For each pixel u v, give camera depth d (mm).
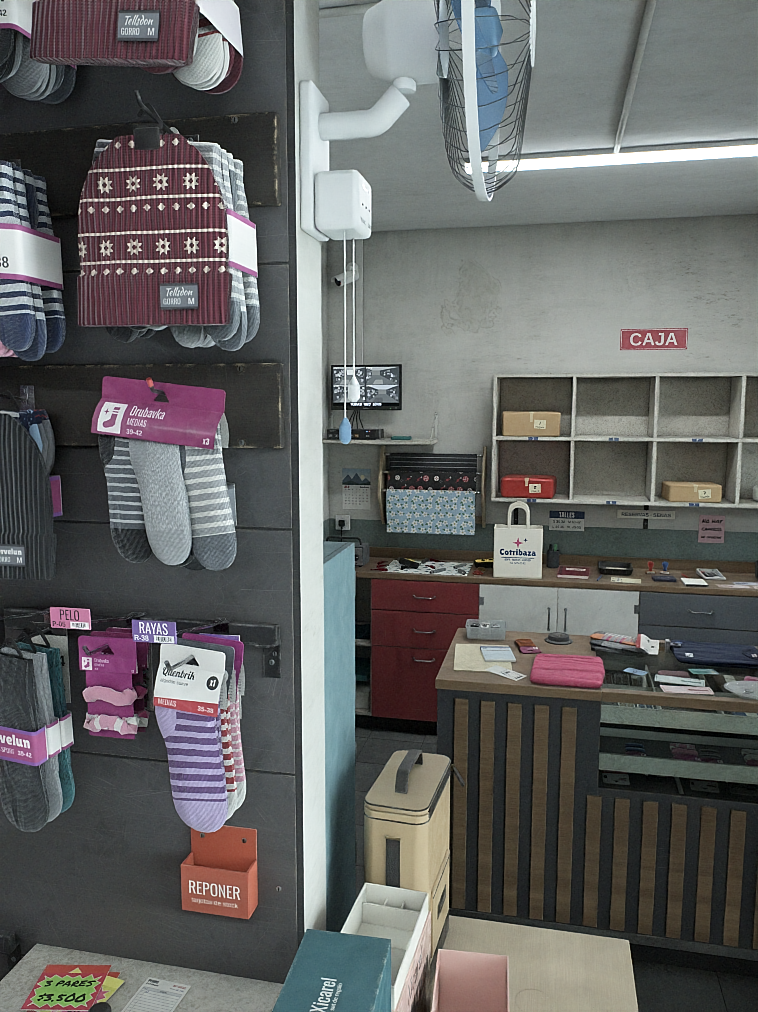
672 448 4354
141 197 1010
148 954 1327
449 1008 1400
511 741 2597
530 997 1456
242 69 1111
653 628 4066
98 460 1234
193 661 1129
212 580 1218
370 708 4472
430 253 4513
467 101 961
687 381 4295
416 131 2872
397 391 4549
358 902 1351
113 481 1083
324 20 2035
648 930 2576
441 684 2623
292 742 1222
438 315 4546
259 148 1104
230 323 1035
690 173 3400
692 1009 2436
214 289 1002
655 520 4428
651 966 2621
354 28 2079
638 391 4356
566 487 4502
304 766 1236
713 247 4194
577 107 2637
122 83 1151
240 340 1062
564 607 4150
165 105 1141
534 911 2652
